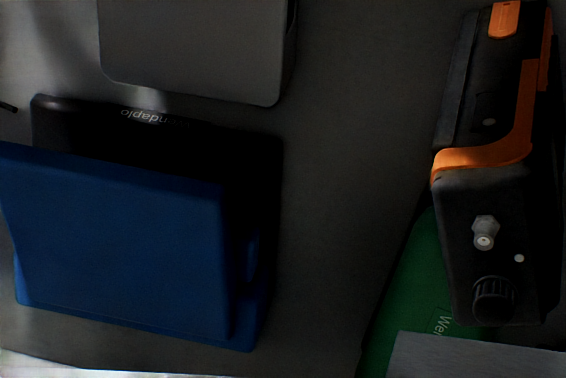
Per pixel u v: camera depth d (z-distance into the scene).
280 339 0.609
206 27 0.488
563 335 0.566
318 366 0.613
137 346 0.634
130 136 0.549
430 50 0.502
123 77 0.510
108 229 0.505
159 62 0.502
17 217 0.515
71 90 0.555
